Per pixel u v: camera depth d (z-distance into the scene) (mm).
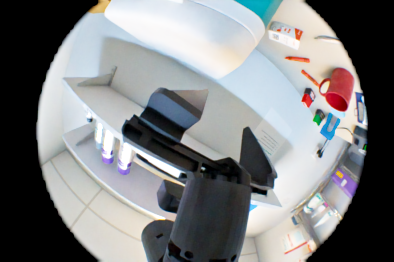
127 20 87
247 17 79
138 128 57
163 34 124
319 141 463
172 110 54
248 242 955
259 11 73
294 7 63
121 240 431
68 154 605
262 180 99
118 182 368
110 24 263
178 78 397
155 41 181
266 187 97
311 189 652
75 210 318
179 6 74
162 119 61
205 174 82
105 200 649
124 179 402
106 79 356
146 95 423
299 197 680
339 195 370
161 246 51
